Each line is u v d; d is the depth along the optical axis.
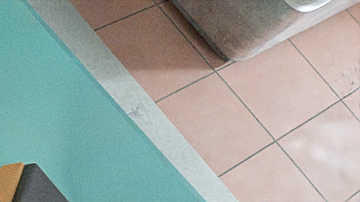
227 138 1.053
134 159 0.236
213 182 1.012
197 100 1.064
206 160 1.023
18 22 0.243
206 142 1.037
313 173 1.082
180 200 0.236
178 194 0.237
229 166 1.033
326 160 1.102
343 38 1.234
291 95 1.133
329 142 1.120
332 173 1.095
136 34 1.076
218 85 1.090
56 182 0.223
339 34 1.235
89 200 0.224
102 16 1.069
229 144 1.050
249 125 1.078
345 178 1.100
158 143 1.007
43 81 0.237
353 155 1.126
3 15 0.242
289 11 0.848
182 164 1.006
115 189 0.229
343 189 1.089
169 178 0.238
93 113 0.239
